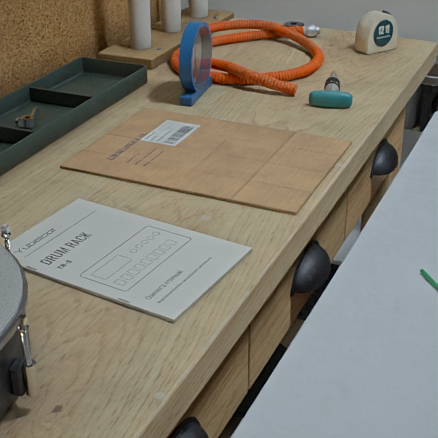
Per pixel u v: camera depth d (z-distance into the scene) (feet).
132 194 3.037
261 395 1.909
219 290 2.472
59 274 2.528
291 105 3.845
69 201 2.990
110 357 2.187
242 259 2.623
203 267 2.563
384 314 2.193
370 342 2.085
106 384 2.089
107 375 2.121
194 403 2.425
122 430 1.940
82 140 3.489
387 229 2.603
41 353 2.201
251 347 2.825
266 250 2.678
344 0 5.112
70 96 3.785
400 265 2.411
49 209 2.936
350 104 3.789
